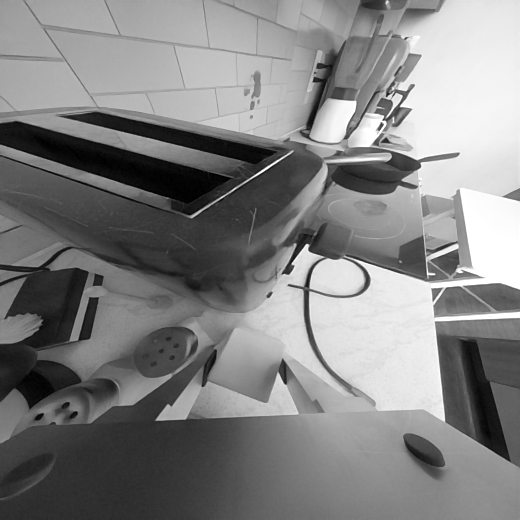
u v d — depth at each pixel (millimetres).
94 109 118
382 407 159
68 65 176
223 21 275
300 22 423
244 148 98
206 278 55
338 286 243
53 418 80
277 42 396
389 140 685
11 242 211
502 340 855
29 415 80
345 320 211
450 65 893
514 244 543
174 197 101
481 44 812
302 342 190
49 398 84
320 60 617
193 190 86
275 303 219
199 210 52
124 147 78
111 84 208
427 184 1427
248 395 91
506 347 828
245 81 381
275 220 54
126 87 221
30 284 172
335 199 395
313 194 74
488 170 1201
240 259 50
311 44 515
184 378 76
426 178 1392
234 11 280
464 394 857
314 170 80
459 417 797
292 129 749
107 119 120
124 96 224
